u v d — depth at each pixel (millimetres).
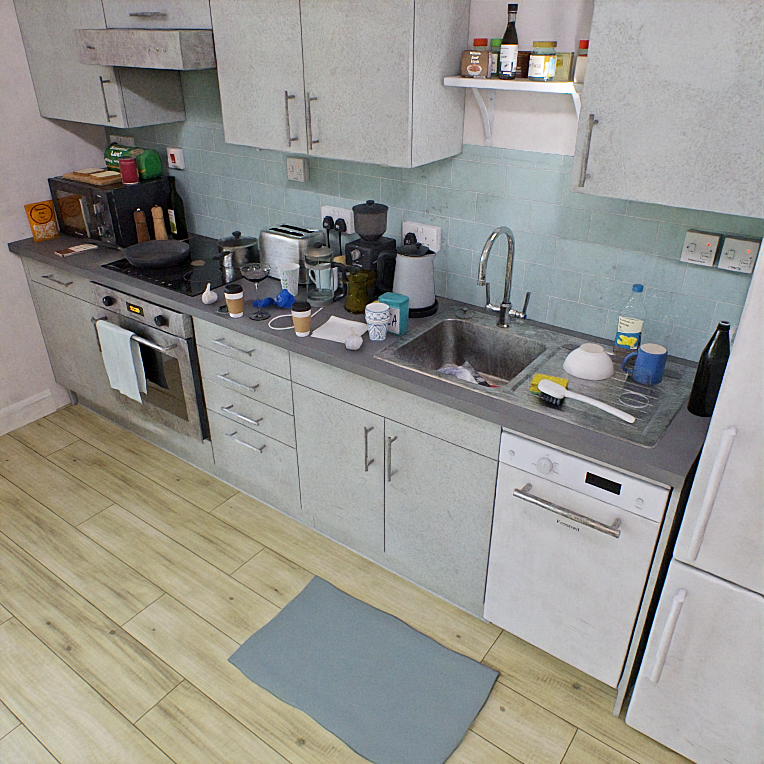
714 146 1464
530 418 1717
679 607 1556
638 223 1931
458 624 2263
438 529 2128
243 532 2670
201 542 2620
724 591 1533
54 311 3143
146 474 3010
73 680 2077
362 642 2191
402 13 1775
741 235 1783
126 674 2095
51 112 2951
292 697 2010
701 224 1831
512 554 1958
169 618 2290
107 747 1886
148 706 1998
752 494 1401
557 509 1715
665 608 1652
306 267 2330
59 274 2966
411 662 2123
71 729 1934
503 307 2179
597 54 1531
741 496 1417
